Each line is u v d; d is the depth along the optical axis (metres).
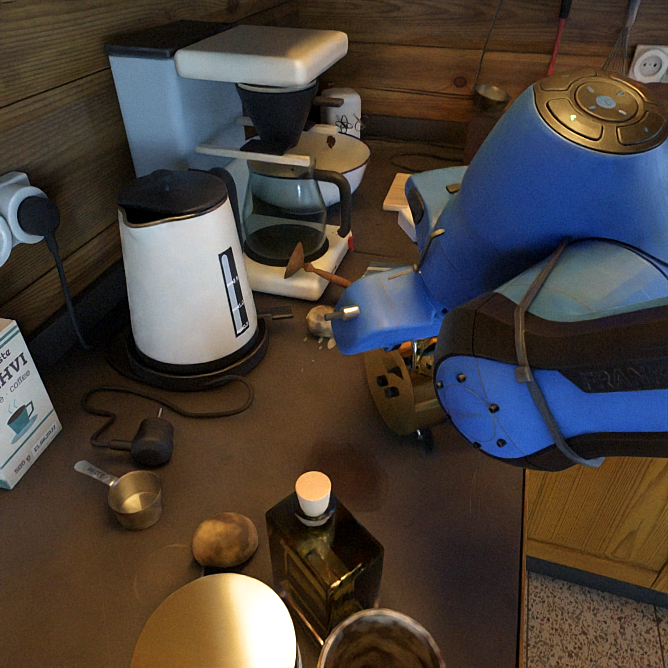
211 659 0.226
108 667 0.442
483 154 0.326
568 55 1.237
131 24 0.778
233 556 0.487
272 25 1.210
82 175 0.739
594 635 1.350
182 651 0.229
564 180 0.285
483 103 1.255
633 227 0.290
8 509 0.555
